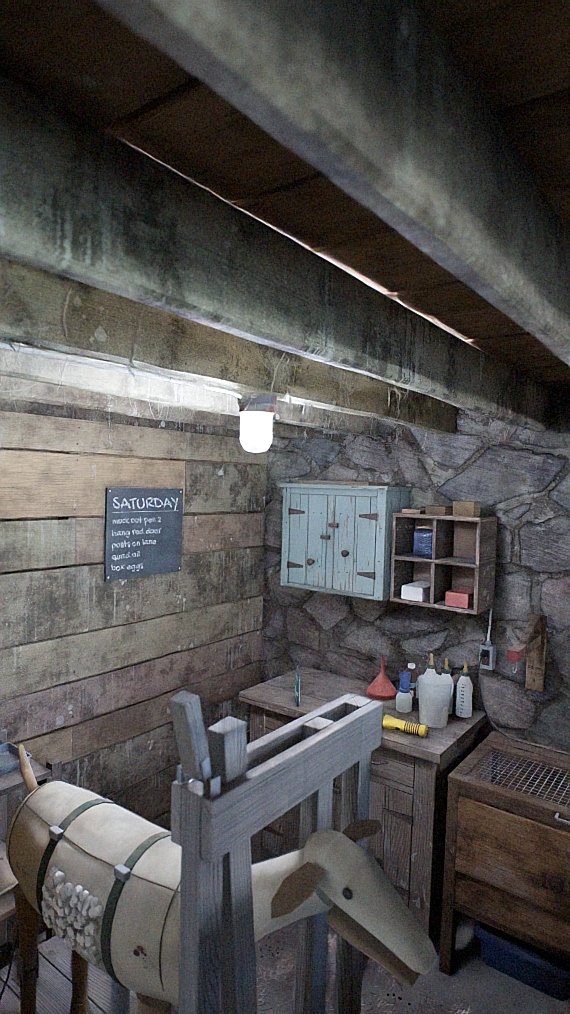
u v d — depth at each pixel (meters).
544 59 0.600
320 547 2.885
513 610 2.583
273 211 0.967
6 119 0.623
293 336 1.048
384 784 2.421
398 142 0.485
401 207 0.510
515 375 2.116
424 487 2.841
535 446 2.541
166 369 1.347
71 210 0.690
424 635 2.849
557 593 2.478
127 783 2.693
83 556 2.466
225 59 0.333
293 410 2.398
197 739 0.818
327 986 2.154
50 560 2.341
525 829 2.033
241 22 0.330
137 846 1.245
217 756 0.874
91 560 2.498
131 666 2.687
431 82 0.529
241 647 3.291
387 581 2.713
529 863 2.024
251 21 0.337
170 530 2.820
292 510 2.983
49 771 1.921
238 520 3.232
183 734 0.817
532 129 0.719
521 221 0.759
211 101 0.687
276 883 1.015
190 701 0.806
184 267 0.836
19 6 0.545
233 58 0.335
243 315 0.941
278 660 3.393
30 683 2.292
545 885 1.992
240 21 0.330
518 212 0.747
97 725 2.551
